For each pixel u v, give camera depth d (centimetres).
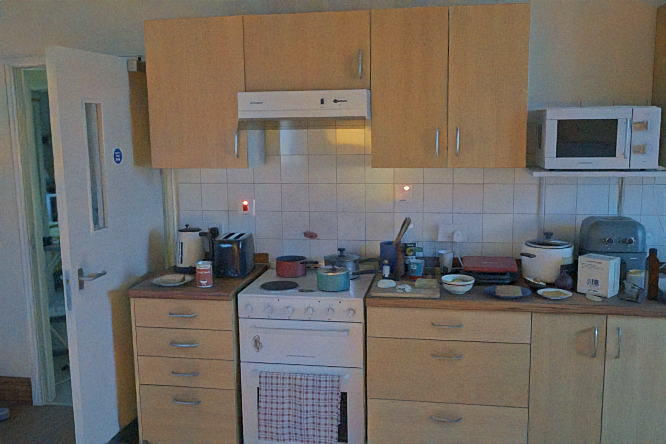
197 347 301.5
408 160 299.1
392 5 320.7
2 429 360.3
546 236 303.9
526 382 276.8
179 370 305.0
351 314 287.8
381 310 283.2
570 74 311.1
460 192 328.0
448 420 282.1
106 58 302.0
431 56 290.3
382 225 337.6
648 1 300.4
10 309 385.5
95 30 349.8
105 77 301.5
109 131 305.7
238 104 296.1
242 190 348.2
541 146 292.1
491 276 295.1
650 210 313.4
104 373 305.7
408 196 329.5
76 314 283.6
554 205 320.9
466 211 328.9
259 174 345.1
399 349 284.5
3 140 369.4
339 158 336.3
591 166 277.8
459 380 281.8
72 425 364.0
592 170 285.9
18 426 363.7
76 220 282.2
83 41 351.9
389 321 283.4
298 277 326.1
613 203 315.9
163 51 311.8
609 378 270.4
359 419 296.3
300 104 291.1
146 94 338.4
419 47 290.7
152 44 312.3
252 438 307.3
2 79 363.8
